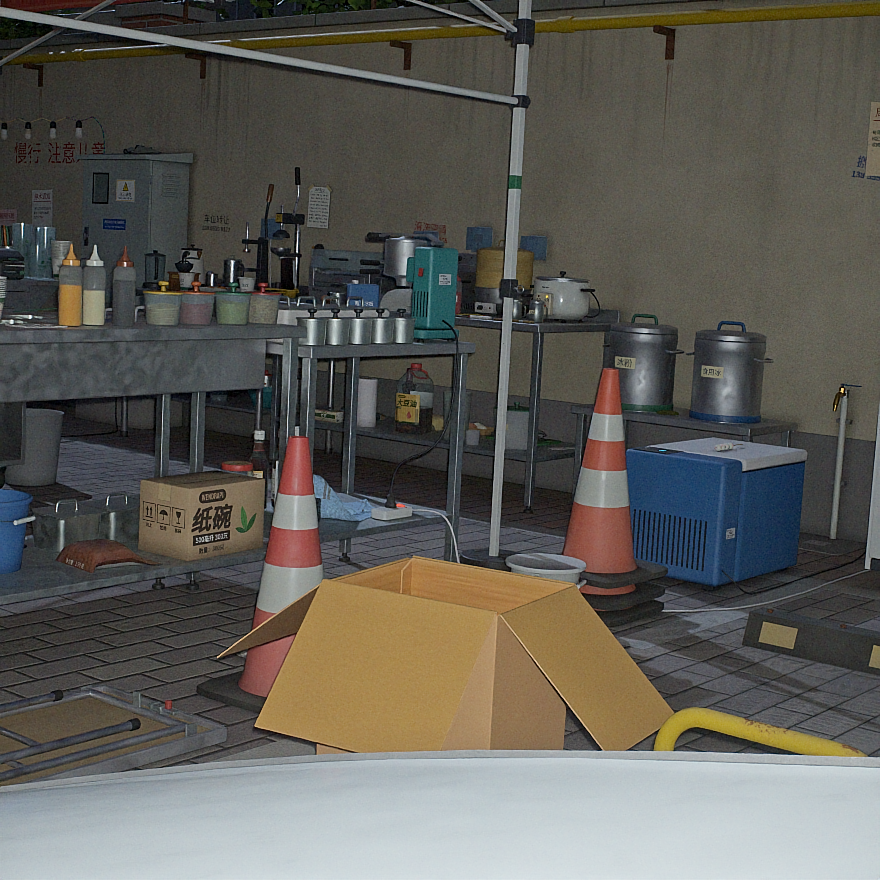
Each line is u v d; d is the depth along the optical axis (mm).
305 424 4399
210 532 4203
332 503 4738
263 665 3636
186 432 8490
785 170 6275
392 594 2634
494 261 6784
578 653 2627
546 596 2694
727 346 6087
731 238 6455
